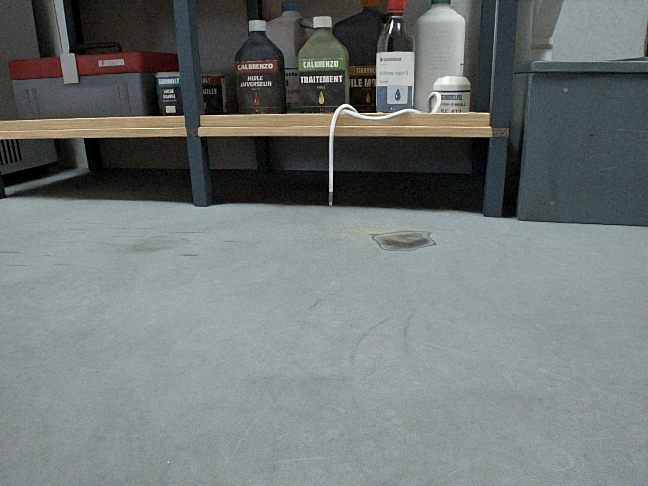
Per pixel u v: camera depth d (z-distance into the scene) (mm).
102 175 1547
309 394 440
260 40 1058
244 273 722
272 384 456
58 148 1706
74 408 424
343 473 349
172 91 1110
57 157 1602
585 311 579
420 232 893
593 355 486
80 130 1120
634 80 823
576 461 351
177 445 380
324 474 349
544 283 661
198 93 1039
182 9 977
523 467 348
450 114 935
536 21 1142
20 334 555
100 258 799
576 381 446
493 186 956
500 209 967
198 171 1087
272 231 920
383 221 966
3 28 1349
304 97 1073
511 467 349
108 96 1158
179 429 398
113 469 355
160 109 1142
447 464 354
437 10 1120
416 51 1125
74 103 1185
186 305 623
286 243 850
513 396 428
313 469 354
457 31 1082
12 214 1098
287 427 398
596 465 346
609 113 849
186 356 506
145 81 1137
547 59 1180
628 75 822
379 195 1180
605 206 902
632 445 363
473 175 1364
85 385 458
